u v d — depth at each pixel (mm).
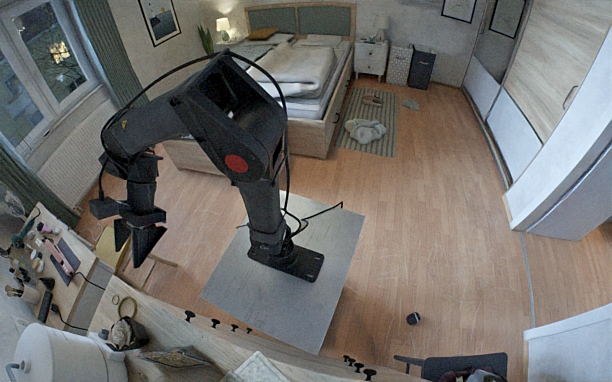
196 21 2811
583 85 653
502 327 973
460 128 2212
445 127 2219
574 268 1064
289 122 1706
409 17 2314
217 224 1585
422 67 2512
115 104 1981
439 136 2118
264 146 214
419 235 1456
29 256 582
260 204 307
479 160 1888
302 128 1722
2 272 420
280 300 474
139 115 214
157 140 240
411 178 1778
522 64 1333
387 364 971
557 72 905
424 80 2643
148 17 1957
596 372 292
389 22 2456
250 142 201
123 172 333
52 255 602
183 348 344
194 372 343
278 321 444
